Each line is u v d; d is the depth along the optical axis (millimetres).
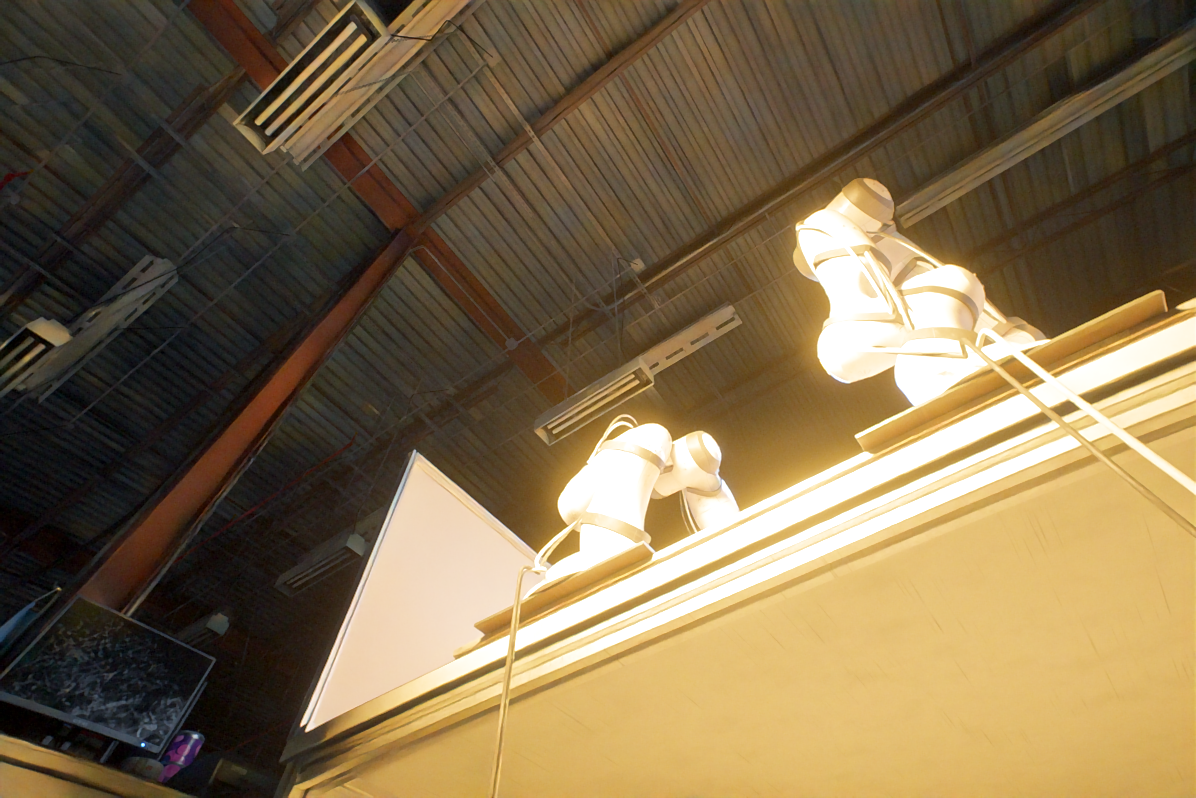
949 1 4866
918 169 5613
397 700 822
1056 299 6472
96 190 5620
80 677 1721
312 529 8363
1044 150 5554
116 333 5773
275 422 3010
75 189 5566
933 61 5136
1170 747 895
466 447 7541
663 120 5328
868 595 689
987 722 861
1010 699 825
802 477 7886
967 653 760
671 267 5699
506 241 5993
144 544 2289
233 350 6669
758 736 880
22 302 6260
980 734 881
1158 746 894
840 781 969
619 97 5248
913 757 922
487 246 5981
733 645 744
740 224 5458
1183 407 483
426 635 1262
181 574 8796
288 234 5381
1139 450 405
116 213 5779
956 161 5615
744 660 764
